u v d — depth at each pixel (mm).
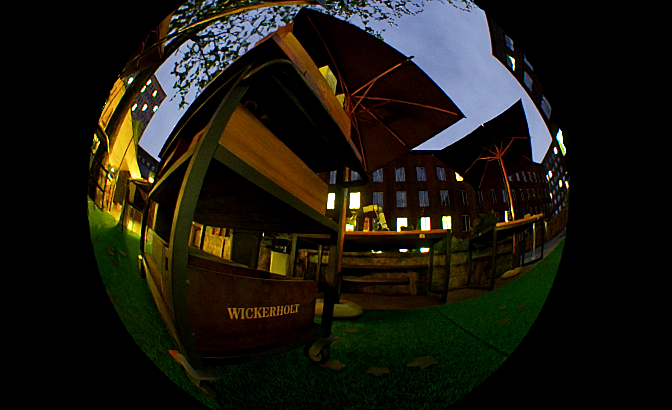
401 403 100
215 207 467
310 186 521
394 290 2465
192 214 179
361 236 1790
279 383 236
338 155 609
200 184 193
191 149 218
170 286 128
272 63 223
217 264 427
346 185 614
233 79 312
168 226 723
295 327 385
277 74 336
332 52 1336
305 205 414
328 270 527
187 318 127
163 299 218
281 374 302
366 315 1197
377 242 2201
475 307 759
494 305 566
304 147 606
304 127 513
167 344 128
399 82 1510
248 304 279
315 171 700
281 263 2552
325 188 602
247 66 288
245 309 269
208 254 750
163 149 607
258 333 276
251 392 146
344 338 699
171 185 339
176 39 1001
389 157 2625
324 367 388
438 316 879
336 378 312
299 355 476
